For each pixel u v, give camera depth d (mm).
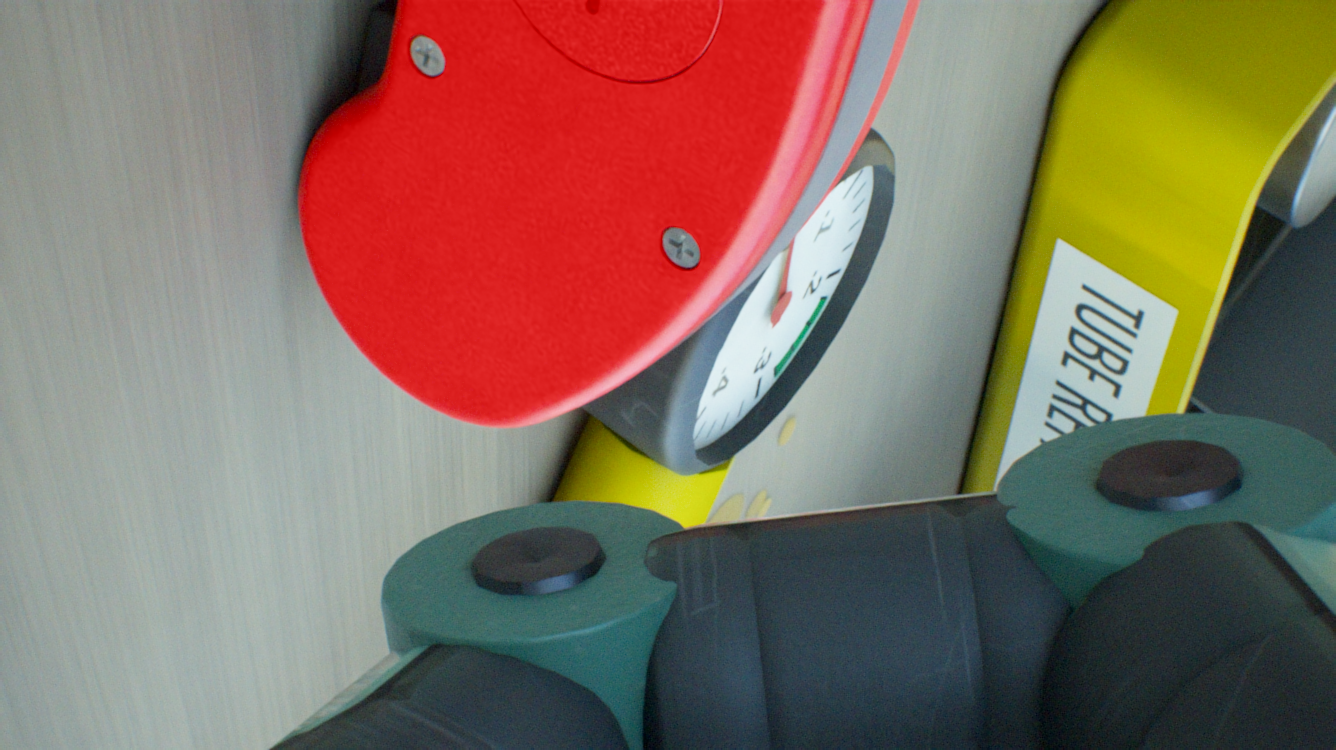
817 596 112
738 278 290
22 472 300
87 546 322
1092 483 115
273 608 377
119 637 342
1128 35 555
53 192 275
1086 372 618
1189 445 116
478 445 408
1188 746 99
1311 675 98
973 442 677
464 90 294
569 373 305
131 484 323
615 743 111
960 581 112
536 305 303
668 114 280
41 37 259
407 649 113
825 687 111
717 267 287
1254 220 676
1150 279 583
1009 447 657
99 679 343
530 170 294
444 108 296
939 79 500
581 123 287
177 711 368
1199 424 119
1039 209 591
